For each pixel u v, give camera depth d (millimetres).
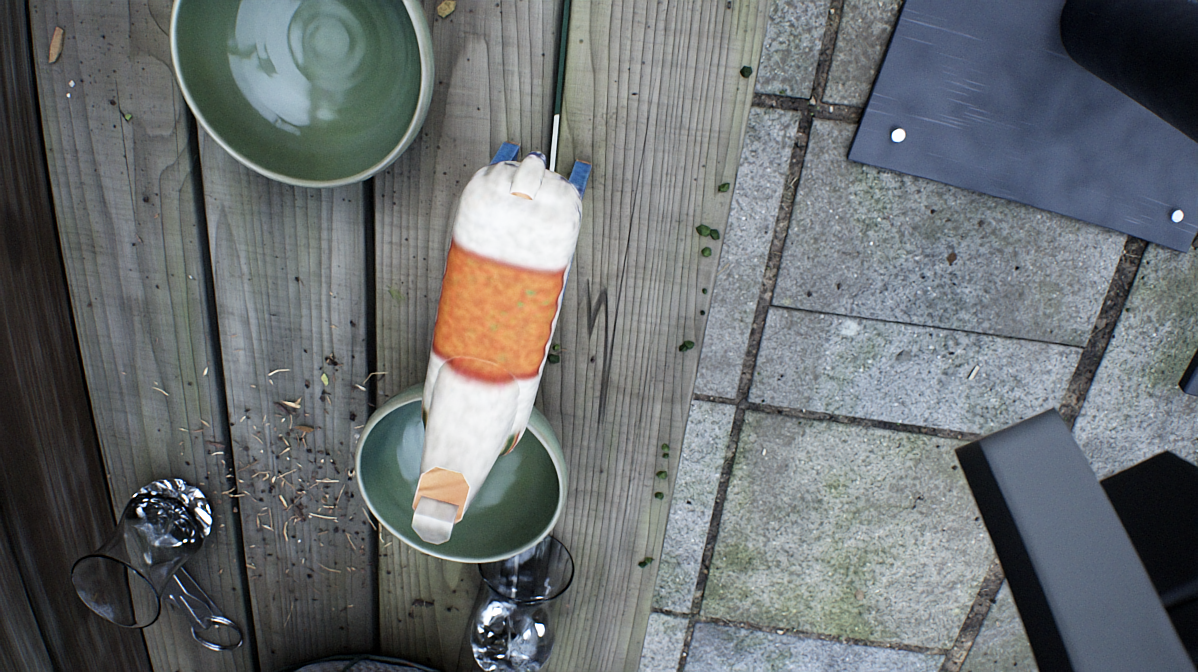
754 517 1520
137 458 582
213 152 469
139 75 453
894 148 1178
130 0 435
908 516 1479
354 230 481
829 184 1225
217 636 659
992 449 53
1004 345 1309
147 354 539
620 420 518
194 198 486
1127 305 1251
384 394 531
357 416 542
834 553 1536
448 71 433
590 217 459
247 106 422
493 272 360
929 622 1586
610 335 491
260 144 419
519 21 417
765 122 1196
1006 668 1623
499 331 373
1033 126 1139
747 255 1291
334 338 516
